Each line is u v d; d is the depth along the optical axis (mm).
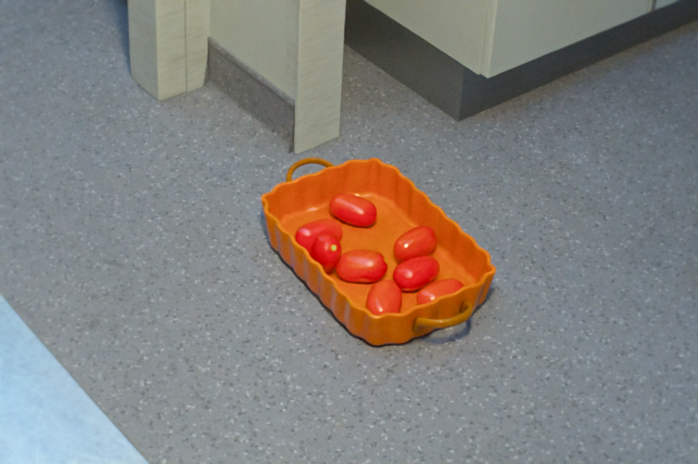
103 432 736
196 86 2624
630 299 2223
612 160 2513
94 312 2141
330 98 2459
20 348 782
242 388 2033
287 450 1944
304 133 2463
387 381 2059
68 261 2230
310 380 2053
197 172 2427
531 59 2520
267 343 2108
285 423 1984
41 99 2580
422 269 2173
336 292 2099
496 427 1996
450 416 2010
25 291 2169
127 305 2157
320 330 2136
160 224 2313
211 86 2629
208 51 2598
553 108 2632
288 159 2468
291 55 2383
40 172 2407
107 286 2189
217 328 2128
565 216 2380
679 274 2276
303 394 2030
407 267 2172
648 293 2236
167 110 2568
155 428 1963
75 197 2358
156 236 2289
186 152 2470
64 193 2365
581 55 2721
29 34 2756
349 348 2109
